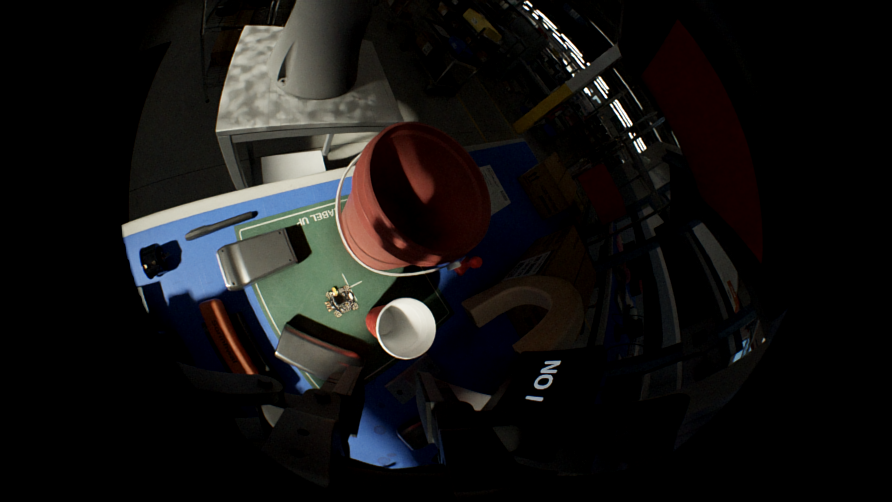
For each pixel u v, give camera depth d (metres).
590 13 7.502
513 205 0.705
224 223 0.159
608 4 3.198
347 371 0.052
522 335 0.413
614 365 0.400
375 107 0.473
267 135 0.280
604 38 4.976
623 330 0.701
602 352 0.117
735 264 0.196
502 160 0.816
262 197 0.232
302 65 0.296
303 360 0.137
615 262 0.789
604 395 0.394
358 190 0.185
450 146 0.307
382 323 0.264
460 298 0.390
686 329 0.188
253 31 0.278
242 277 0.140
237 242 0.155
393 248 0.181
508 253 0.562
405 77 2.232
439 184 0.345
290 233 0.242
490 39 1.815
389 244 0.180
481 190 0.299
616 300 0.883
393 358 0.237
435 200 0.358
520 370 0.148
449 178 0.331
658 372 1.929
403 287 0.326
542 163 0.751
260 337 0.126
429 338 0.213
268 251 0.186
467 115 2.733
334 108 0.387
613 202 1.094
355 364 0.181
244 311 0.129
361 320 0.247
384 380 0.205
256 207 0.217
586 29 10.361
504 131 3.295
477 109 3.043
